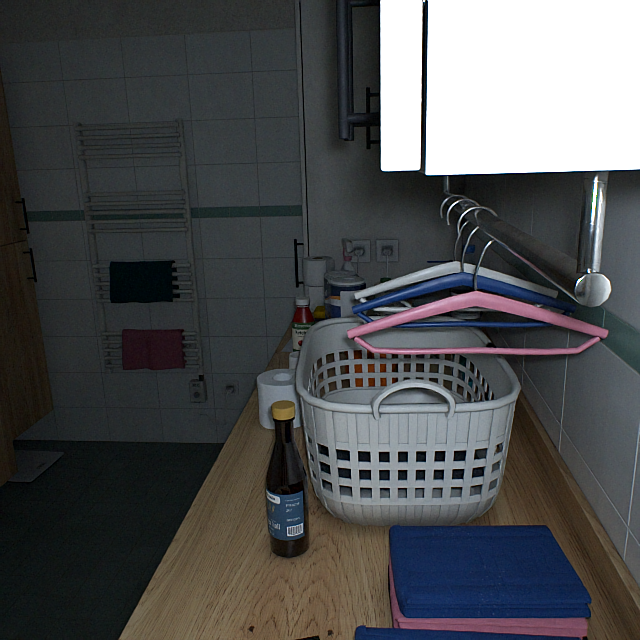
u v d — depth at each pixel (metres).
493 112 0.262
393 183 2.333
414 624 0.699
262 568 0.868
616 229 0.809
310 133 2.315
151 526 2.542
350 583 0.832
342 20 0.595
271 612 0.783
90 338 3.176
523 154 0.266
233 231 2.952
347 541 0.923
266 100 2.777
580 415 0.959
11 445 2.365
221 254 2.988
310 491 1.064
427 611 0.694
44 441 3.357
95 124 2.883
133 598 2.125
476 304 0.716
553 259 0.369
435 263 2.398
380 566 0.864
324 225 2.402
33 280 3.123
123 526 2.550
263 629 0.755
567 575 0.718
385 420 0.861
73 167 2.946
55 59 2.821
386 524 0.955
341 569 0.861
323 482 1.079
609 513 0.838
